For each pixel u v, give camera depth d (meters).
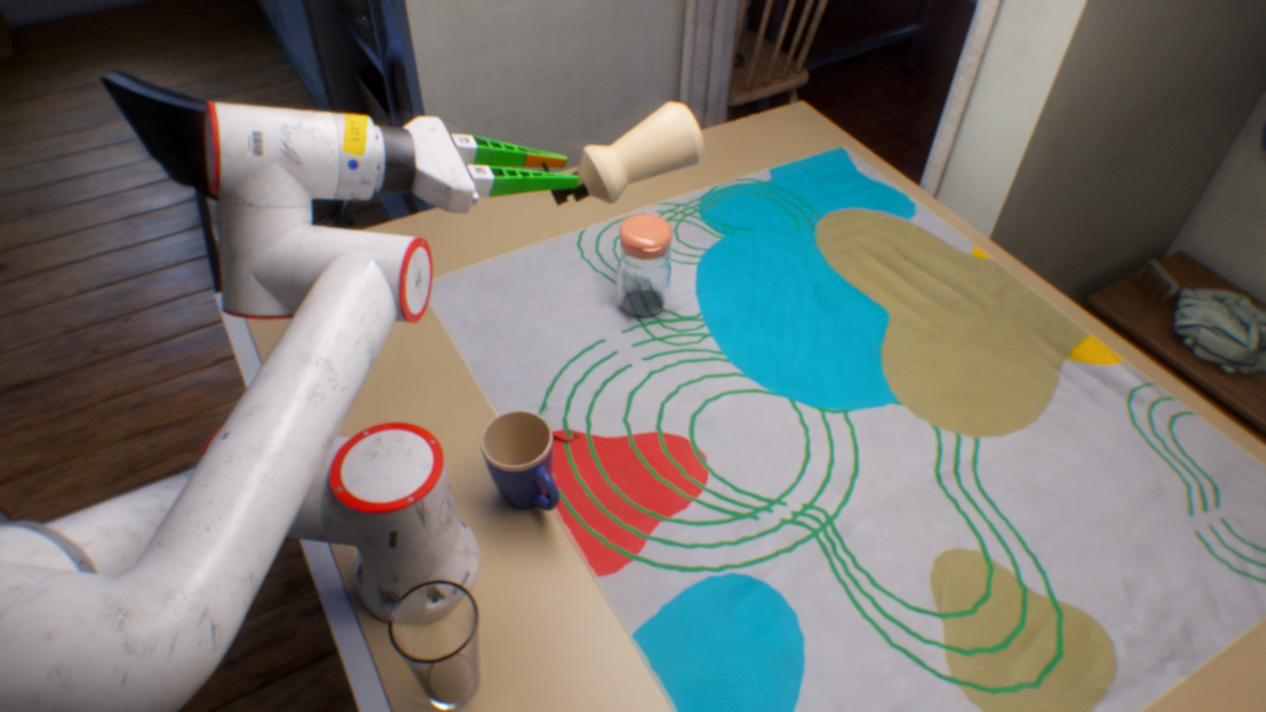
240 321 1.339
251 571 0.560
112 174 3.032
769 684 0.955
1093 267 1.986
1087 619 1.020
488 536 1.079
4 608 0.483
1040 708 0.944
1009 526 1.109
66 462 2.164
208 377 2.377
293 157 0.749
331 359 0.671
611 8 2.101
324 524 0.888
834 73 3.687
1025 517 1.119
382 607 0.982
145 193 2.959
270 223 0.754
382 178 0.805
